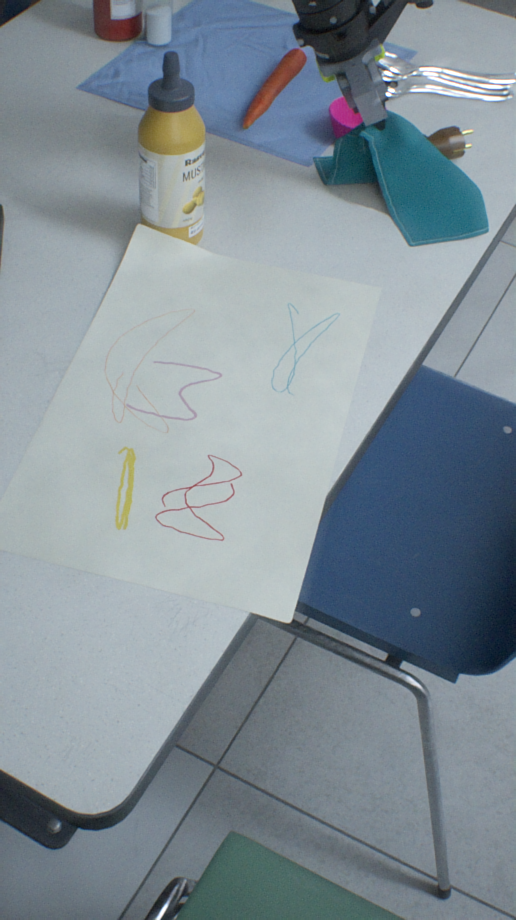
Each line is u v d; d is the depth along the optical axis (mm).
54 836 1411
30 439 895
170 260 1045
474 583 1182
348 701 1576
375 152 1079
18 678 754
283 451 901
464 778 1506
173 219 1022
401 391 973
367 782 1496
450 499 1261
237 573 821
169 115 948
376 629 1139
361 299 1027
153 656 772
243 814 1457
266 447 903
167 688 757
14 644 772
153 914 819
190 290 1022
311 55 1317
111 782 709
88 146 1167
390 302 1028
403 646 1128
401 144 1068
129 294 1014
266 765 1505
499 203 1141
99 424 909
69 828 1420
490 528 1234
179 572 819
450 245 1089
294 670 1604
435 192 1099
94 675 760
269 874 825
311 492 875
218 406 929
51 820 1424
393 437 1314
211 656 775
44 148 1162
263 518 856
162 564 823
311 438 912
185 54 1303
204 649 778
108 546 831
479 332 2097
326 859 1421
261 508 862
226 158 1164
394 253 1075
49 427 904
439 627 1145
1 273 1026
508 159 1196
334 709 1566
